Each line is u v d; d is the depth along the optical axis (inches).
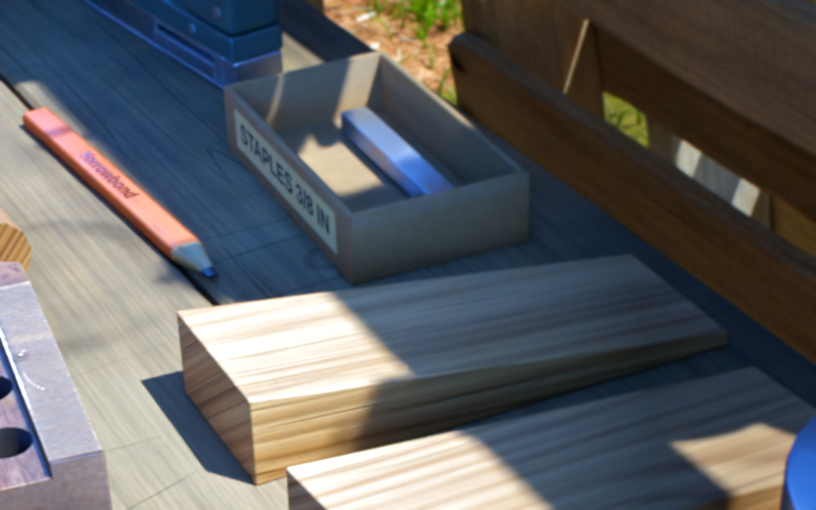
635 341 23.81
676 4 40.64
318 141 30.04
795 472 17.38
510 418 23.55
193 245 27.48
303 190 27.38
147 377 25.23
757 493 21.02
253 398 22.26
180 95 32.28
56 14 35.84
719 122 49.27
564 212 27.59
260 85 29.80
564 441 21.73
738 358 24.04
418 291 24.75
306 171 27.09
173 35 33.46
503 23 52.00
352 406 22.76
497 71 50.89
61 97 32.74
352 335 23.66
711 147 50.29
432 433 23.48
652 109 52.38
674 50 41.63
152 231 27.99
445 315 24.21
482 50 51.66
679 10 40.64
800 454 17.59
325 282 26.71
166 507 22.86
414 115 29.47
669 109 51.46
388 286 24.84
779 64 37.95
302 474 20.95
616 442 21.74
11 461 21.09
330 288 26.57
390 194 28.35
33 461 21.04
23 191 30.00
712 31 39.78
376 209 25.94
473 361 23.21
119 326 26.36
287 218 28.34
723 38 39.50
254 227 28.23
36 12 36.04
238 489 22.99
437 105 28.49
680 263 46.07
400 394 22.90
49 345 22.61
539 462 21.31
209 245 27.94
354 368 22.95
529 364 23.32
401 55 109.95
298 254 27.44
